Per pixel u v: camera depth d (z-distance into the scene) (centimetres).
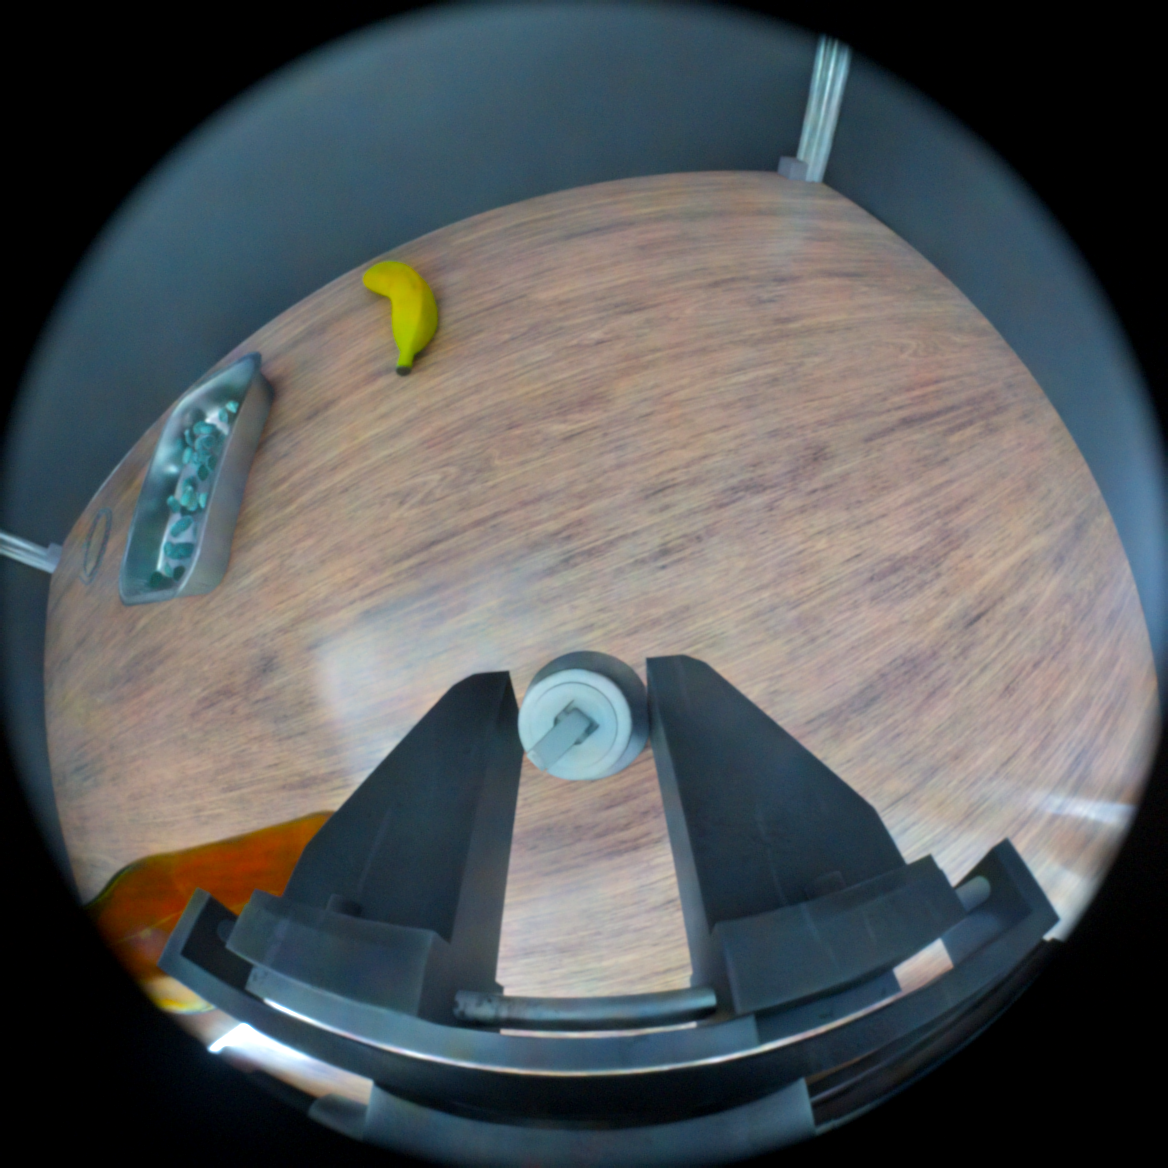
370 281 25.8
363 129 16.8
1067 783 11.9
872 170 22.2
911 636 16.6
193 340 26.0
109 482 30.2
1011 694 14.7
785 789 6.0
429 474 21.7
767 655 17.4
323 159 17.7
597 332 23.4
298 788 17.8
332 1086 10.5
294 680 19.4
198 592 20.8
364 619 19.9
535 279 25.7
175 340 24.4
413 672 18.9
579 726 8.4
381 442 22.8
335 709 18.8
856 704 16.2
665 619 18.3
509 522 20.4
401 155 21.0
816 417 20.3
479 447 21.8
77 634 24.3
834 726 16.1
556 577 19.4
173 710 19.9
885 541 18.0
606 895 15.2
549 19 10.8
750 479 19.7
